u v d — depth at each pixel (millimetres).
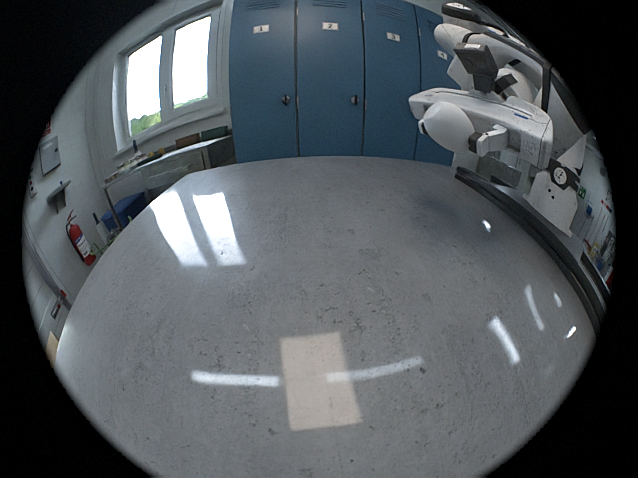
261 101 618
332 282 153
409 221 229
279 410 71
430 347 99
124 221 925
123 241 201
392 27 356
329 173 382
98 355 54
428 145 797
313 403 76
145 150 965
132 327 95
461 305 122
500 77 72
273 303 136
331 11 309
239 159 780
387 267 165
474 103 109
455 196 314
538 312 88
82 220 688
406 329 114
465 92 126
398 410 67
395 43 428
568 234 128
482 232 210
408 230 212
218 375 85
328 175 371
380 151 821
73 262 552
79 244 601
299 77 564
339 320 124
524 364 56
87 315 80
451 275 151
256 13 278
